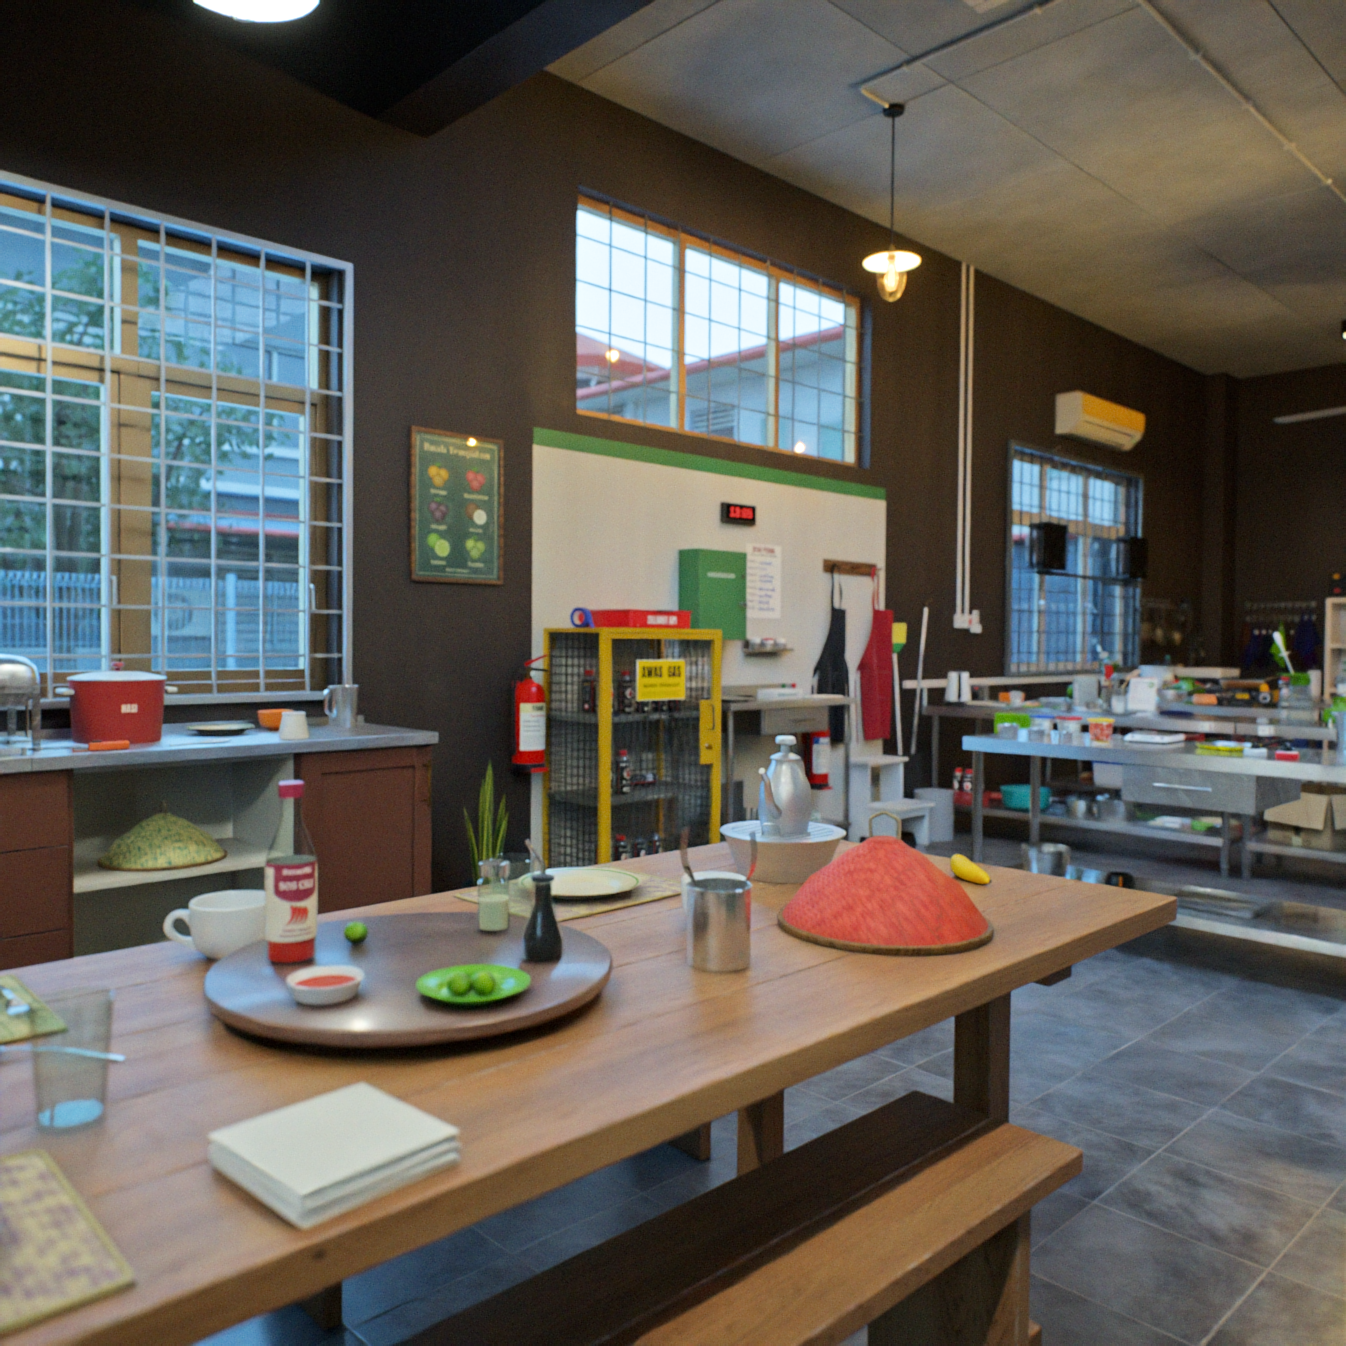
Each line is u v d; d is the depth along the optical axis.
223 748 3.404
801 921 1.671
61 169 3.558
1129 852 6.277
